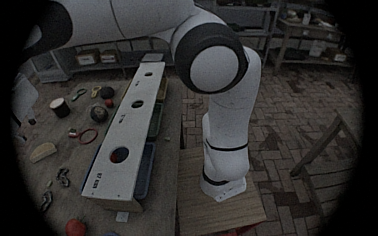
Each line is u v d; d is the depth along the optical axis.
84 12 0.170
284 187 1.296
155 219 0.485
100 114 0.779
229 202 0.674
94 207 0.510
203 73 0.202
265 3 2.086
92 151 0.681
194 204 0.676
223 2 2.250
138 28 0.211
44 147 0.665
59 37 0.163
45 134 0.761
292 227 1.061
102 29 0.196
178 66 0.214
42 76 2.693
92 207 0.510
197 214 0.646
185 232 0.598
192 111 2.038
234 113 0.346
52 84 2.753
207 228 0.605
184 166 0.810
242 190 0.701
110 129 0.572
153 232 0.457
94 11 0.175
